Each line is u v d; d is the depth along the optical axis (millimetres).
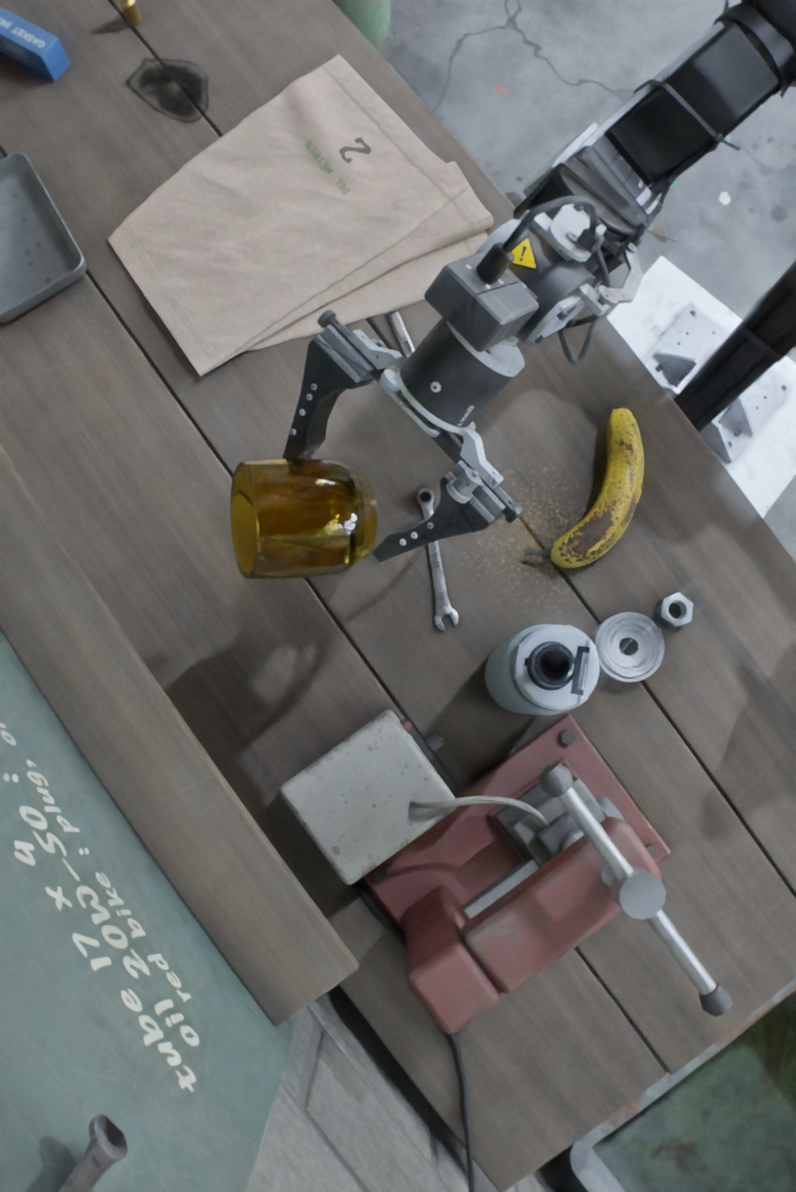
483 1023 833
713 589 877
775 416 1284
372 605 877
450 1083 826
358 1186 592
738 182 1830
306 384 576
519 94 1853
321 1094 658
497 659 757
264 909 627
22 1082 325
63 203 925
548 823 747
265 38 947
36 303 902
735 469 1276
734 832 852
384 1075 842
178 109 936
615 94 1853
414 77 1858
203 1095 451
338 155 922
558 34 1870
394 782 730
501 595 877
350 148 924
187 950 573
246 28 948
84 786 604
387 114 931
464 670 870
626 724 863
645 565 880
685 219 1819
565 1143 819
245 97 938
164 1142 385
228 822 634
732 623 874
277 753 862
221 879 630
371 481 890
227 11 951
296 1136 563
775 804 854
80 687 645
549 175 524
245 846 632
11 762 519
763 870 847
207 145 932
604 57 1864
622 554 881
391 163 924
